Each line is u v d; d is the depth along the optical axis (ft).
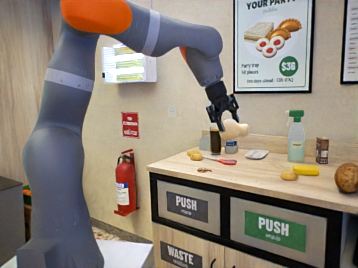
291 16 4.719
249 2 5.095
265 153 4.937
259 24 5.046
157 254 4.778
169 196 4.455
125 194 7.198
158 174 4.502
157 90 6.714
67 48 2.611
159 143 6.916
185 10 5.954
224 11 5.450
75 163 2.557
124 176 7.128
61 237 2.610
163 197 4.536
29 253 2.438
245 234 3.754
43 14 8.601
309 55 4.643
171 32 2.857
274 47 4.951
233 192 3.750
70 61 2.528
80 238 2.729
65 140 2.547
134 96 7.186
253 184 3.588
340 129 4.576
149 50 2.904
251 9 5.092
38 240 2.575
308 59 4.660
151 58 6.373
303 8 4.596
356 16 4.197
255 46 5.145
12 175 8.154
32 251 2.428
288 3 4.717
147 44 2.840
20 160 8.313
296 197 3.223
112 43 7.380
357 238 3.759
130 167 7.233
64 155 2.477
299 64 4.752
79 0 2.363
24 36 8.183
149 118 6.992
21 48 8.135
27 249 2.436
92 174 8.712
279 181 3.668
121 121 7.603
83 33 2.637
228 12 5.405
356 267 3.295
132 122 7.359
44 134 2.531
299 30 4.678
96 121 8.229
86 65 2.625
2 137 7.869
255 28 5.098
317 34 4.575
